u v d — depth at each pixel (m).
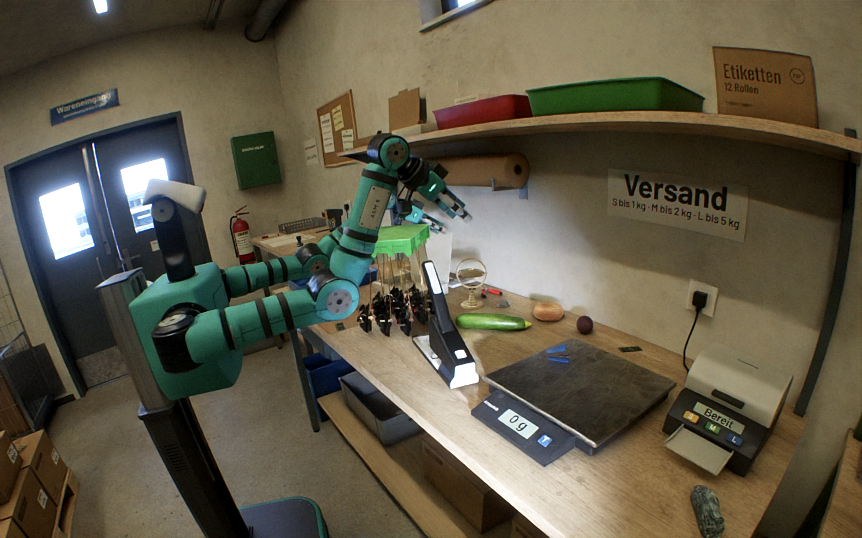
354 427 2.025
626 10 0.681
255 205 3.332
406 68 1.562
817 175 0.476
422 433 1.919
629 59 0.761
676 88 0.561
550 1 0.850
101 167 2.660
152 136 2.772
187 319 0.722
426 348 1.128
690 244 0.848
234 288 1.132
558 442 0.701
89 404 3.012
